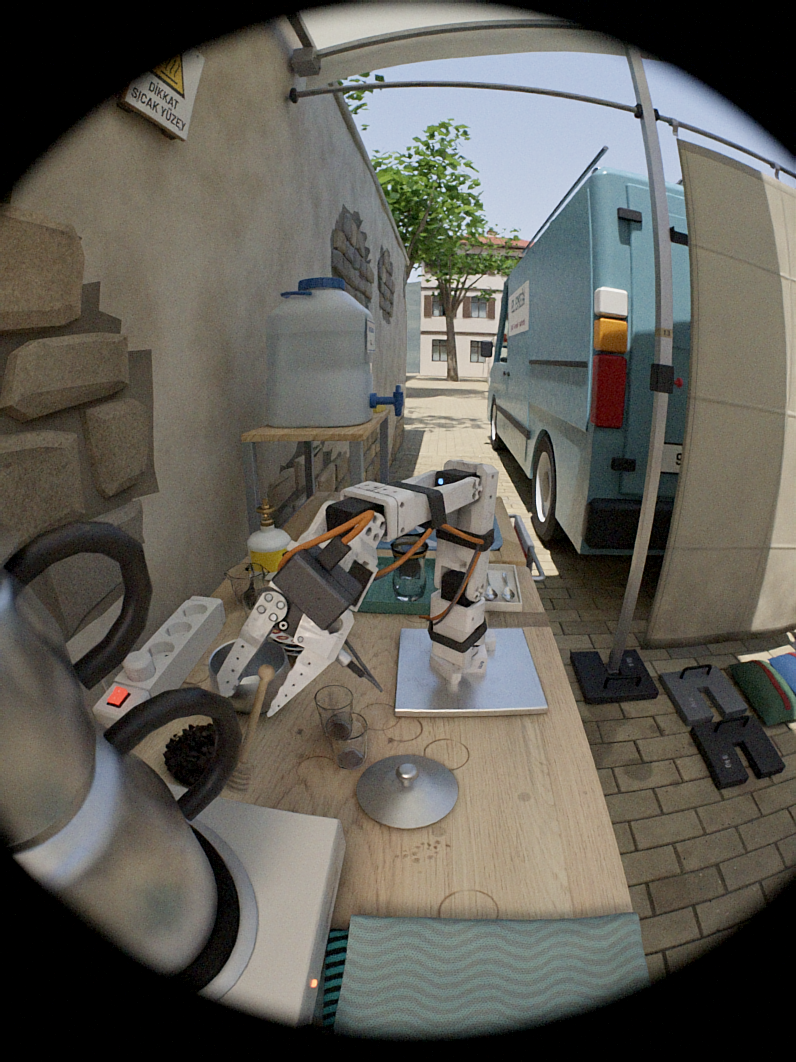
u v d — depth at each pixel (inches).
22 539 15.24
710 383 44.46
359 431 33.67
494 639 23.45
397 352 178.48
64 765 4.86
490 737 18.10
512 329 141.90
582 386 69.51
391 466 173.07
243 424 40.48
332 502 14.18
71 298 16.30
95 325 19.49
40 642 5.22
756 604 53.88
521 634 24.88
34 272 13.17
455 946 8.66
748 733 41.28
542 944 8.48
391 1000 6.96
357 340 33.94
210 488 34.54
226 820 11.09
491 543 18.74
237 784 11.42
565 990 6.83
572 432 77.34
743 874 24.63
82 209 14.86
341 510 13.43
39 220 12.20
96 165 14.36
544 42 31.86
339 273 73.54
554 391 88.66
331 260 67.84
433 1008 6.70
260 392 44.15
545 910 10.02
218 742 9.74
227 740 9.69
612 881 10.65
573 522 76.37
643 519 49.55
